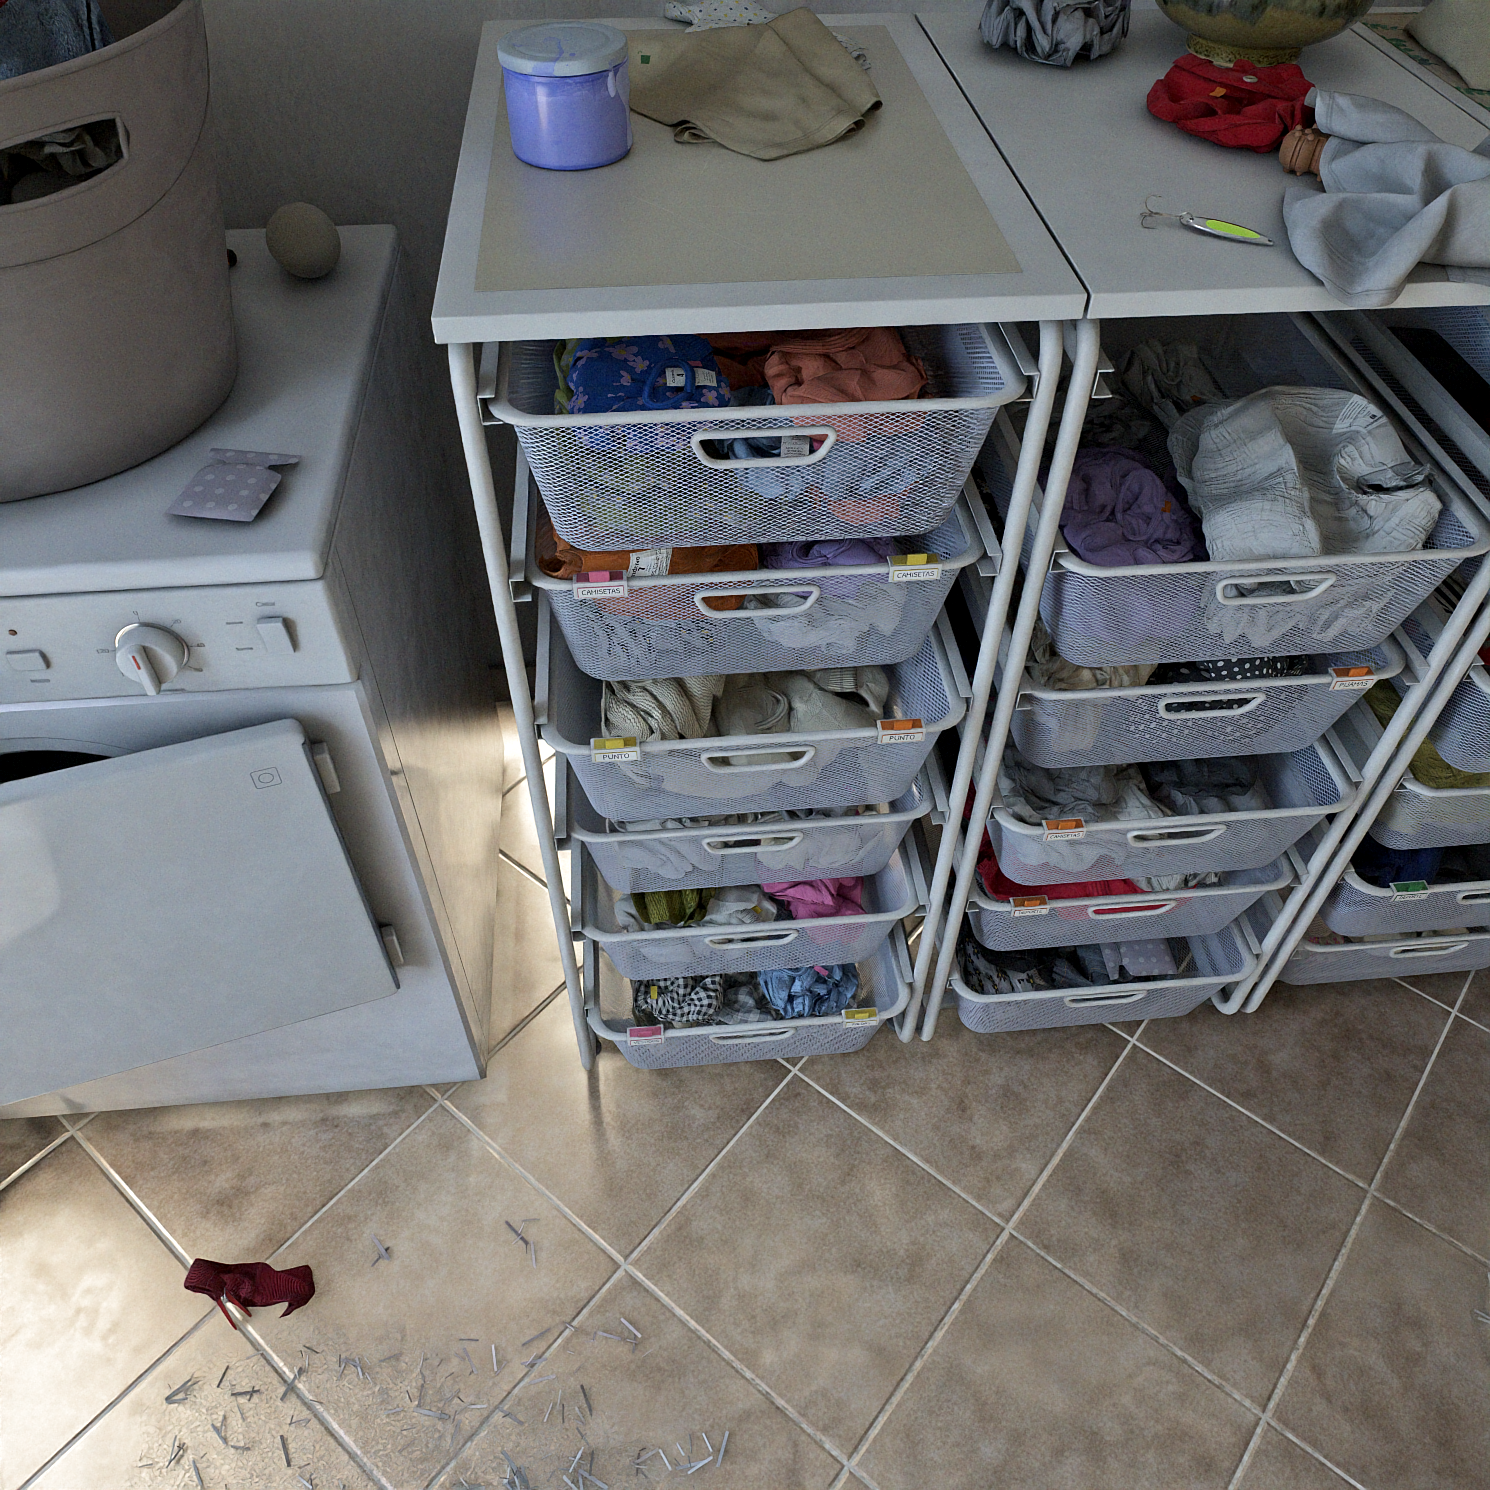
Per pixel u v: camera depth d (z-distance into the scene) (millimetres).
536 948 1655
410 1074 1468
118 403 910
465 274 791
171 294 900
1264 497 1020
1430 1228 1402
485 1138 1466
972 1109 1499
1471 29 1076
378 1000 1341
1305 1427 1256
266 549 892
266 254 1226
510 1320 1321
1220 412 1079
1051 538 936
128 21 982
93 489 942
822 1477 1221
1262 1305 1341
